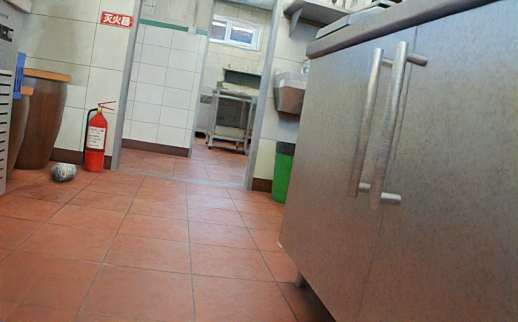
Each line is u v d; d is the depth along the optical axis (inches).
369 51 31.88
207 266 51.28
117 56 99.03
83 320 32.74
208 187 104.90
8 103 45.96
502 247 15.79
